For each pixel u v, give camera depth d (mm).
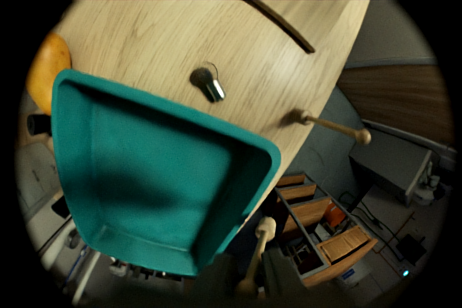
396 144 894
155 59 119
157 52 116
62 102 69
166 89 136
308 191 1180
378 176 1101
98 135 133
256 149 158
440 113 299
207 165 178
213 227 212
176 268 205
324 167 1442
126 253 178
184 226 219
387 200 1431
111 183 163
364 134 76
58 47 54
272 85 154
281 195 1046
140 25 97
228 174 189
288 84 156
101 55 98
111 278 804
